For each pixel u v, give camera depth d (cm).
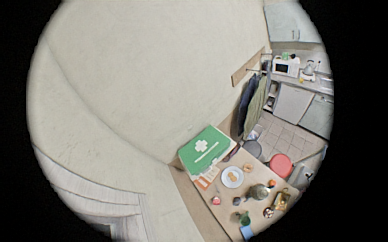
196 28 32.3
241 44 48.7
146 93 34.0
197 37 34.2
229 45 43.9
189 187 51.0
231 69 51.3
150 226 8.7
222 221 23.2
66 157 7.4
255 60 61.9
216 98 53.3
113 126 31.5
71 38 12.2
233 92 60.7
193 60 37.7
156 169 40.3
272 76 92.0
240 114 62.5
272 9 38.8
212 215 30.5
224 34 39.6
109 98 27.6
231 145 44.5
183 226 13.9
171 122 44.3
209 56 40.6
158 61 31.6
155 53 29.9
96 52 19.7
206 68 42.3
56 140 6.9
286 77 72.3
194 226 15.7
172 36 29.9
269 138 95.9
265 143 95.2
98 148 18.7
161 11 23.6
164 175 41.4
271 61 100.9
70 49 13.5
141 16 21.7
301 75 49.8
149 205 16.5
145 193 20.4
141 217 10.0
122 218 8.3
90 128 20.1
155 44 28.6
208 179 58.8
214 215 31.6
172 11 25.1
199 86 44.2
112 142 26.9
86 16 11.8
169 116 42.6
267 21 56.7
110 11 15.7
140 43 26.1
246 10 39.7
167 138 47.1
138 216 9.8
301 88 49.9
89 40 16.6
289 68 63.2
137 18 21.5
